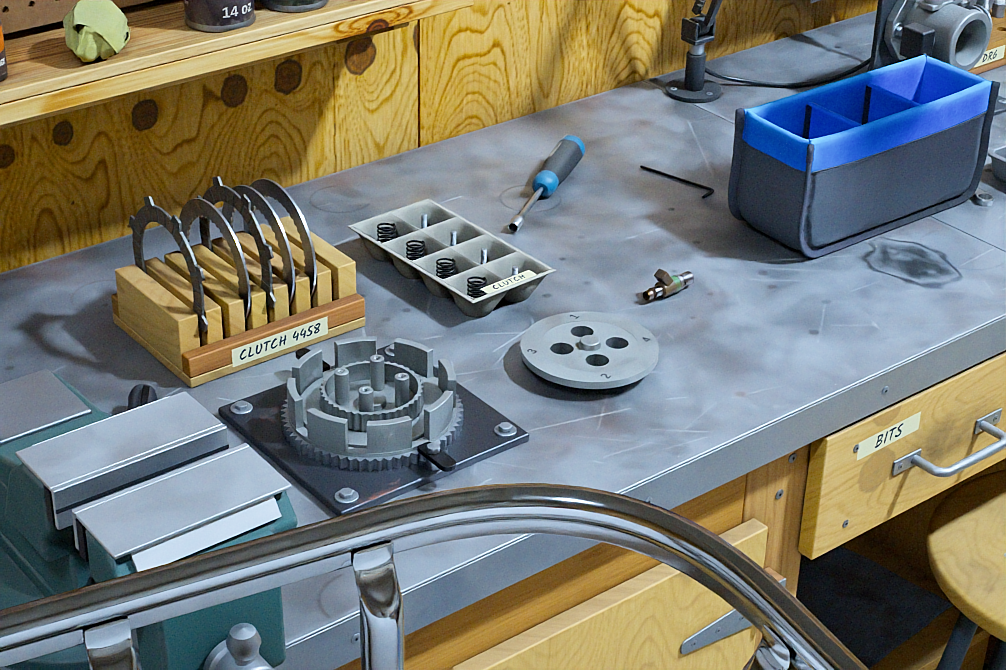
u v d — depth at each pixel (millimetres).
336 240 1839
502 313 1718
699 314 1723
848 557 2636
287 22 1680
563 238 1853
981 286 1782
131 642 909
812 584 2578
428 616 1386
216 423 1199
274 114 1901
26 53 1632
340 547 942
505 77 2083
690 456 1517
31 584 1282
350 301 1671
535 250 1829
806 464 1664
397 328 1690
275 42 1680
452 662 1460
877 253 1837
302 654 1316
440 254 1759
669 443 1533
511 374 1623
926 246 1853
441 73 2021
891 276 1796
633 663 1584
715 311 1729
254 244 1695
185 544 1106
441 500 964
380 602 958
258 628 1158
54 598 886
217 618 1133
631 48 2192
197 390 1590
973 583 1829
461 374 1622
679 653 1623
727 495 1605
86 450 1169
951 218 1909
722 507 1608
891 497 1741
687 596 1593
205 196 1663
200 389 1592
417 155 2018
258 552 924
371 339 1575
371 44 1943
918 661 2444
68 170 1774
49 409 1311
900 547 2641
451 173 1980
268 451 1499
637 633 1569
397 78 1985
